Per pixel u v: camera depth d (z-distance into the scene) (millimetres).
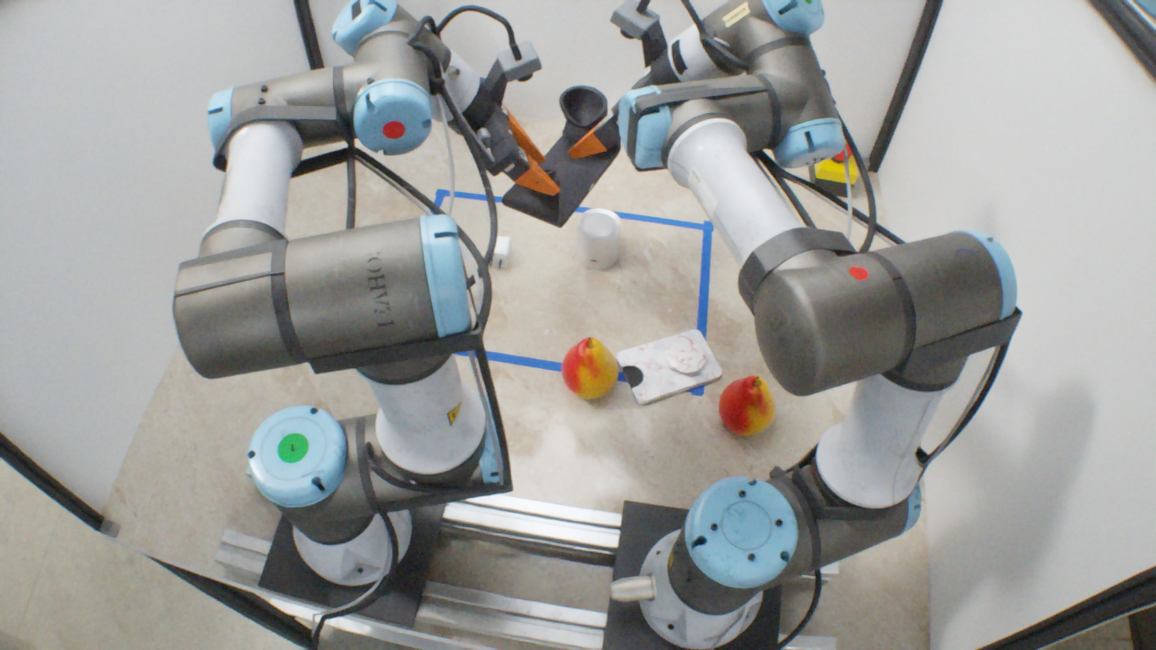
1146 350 395
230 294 353
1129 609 350
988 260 378
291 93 488
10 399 573
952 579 658
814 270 375
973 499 654
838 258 390
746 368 891
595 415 850
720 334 923
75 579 1439
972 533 639
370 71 498
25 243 574
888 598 705
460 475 548
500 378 880
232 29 886
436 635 689
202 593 1460
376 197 1076
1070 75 515
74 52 583
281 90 488
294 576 676
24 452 598
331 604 660
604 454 819
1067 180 531
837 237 409
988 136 709
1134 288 418
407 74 501
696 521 512
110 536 730
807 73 506
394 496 559
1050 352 546
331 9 1064
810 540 517
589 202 1070
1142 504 370
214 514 759
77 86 604
